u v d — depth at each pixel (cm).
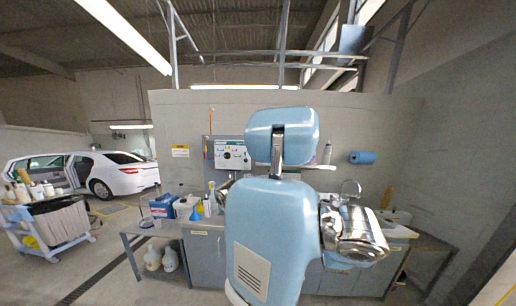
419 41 115.4
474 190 82.9
